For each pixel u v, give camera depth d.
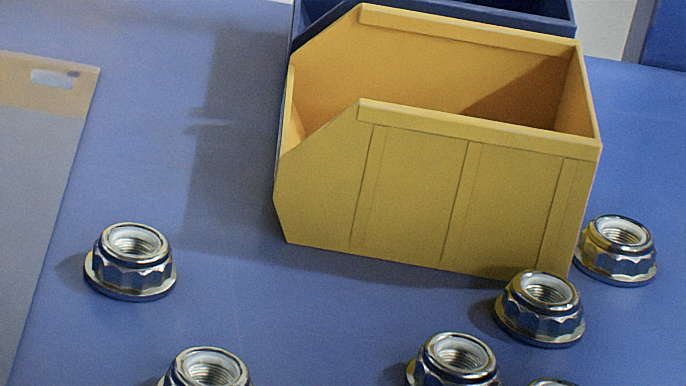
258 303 0.810
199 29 1.039
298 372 0.770
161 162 0.904
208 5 1.068
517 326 0.815
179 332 0.782
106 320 0.783
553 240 0.842
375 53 0.925
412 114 0.822
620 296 0.857
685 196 0.949
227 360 0.742
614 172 0.961
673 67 1.084
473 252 0.849
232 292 0.814
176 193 0.881
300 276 0.833
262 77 0.998
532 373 0.793
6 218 0.841
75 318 0.781
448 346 0.777
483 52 0.920
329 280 0.834
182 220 0.860
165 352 0.769
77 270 0.812
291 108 0.933
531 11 1.039
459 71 0.925
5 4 1.031
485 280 0.852
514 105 0.930
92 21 1.028
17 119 0.921
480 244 0.847
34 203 0.855
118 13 1.042
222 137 0.935
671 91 1.055
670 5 1.068
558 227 0.839
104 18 1.034
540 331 0.811
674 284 0.873
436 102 0.933
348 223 0.849
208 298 0.808
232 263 0.835
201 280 0.819
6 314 0.776
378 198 0.842
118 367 0.755
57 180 0.876
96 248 0.805
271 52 1.026
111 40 1.011
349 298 0.823
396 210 0.844
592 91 1.041
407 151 0.831
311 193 0.844
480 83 0.927
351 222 0.848
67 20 1.025
